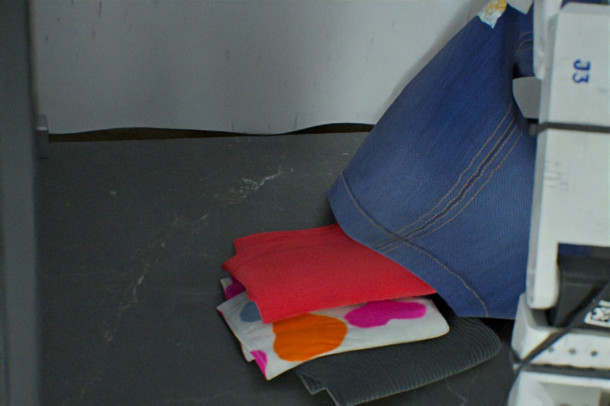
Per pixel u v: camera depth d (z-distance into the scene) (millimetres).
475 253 773
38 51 959
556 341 539
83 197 903
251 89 1008
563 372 560
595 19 557
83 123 1001
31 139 327
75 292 788
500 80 799
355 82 1046
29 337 357
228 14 979
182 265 828
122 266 821
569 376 560
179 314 774
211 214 895
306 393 711
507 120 801
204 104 1016
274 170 969
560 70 556
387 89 1049
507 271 766
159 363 726
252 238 840
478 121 797
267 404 699
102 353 731
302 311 740
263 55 994
